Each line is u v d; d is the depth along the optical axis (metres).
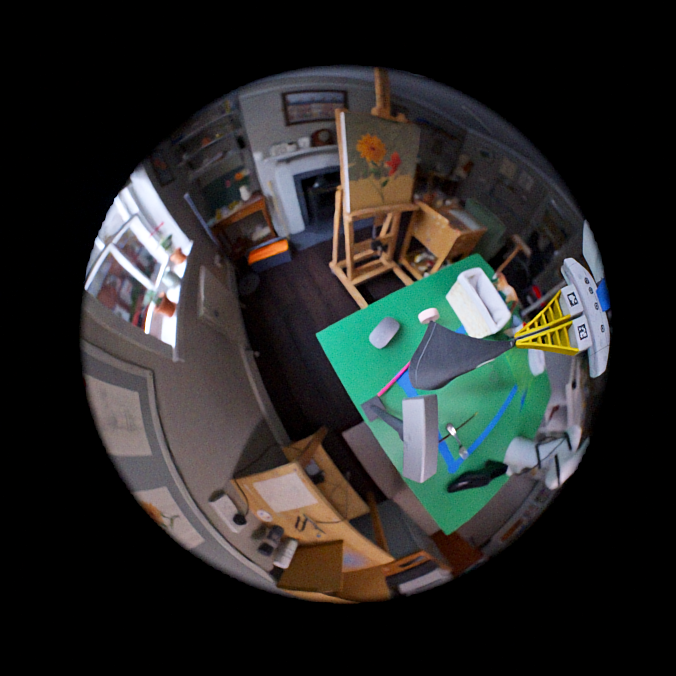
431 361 0.243
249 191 1.092
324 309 1.441
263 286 1.564
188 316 0.613
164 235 0.459
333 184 1.424
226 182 0.818
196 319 0.688
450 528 0.196
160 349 0.331
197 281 0.793
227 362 0.874
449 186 1.865
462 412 0.408
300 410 1.144
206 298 0.742
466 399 0.422
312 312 1.433
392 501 0.777
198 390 0.498
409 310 0.540
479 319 0.423
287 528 0.267
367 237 1.800
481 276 0.450
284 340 1.346
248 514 0.258
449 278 0.596
